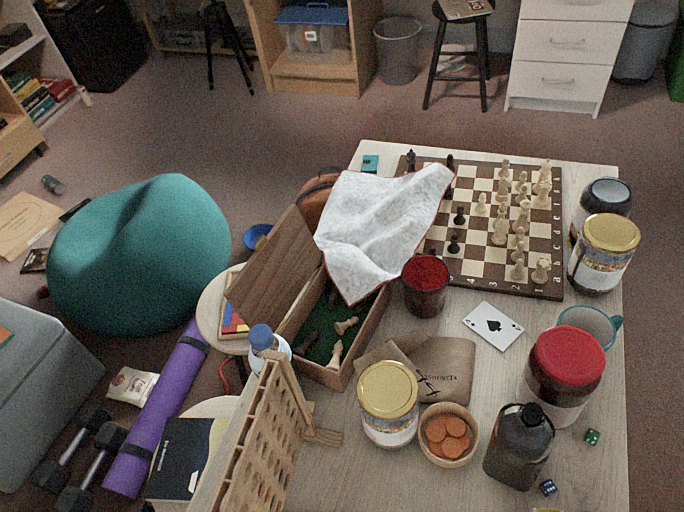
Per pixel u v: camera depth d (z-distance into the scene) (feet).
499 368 2.666
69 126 9.606
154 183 5.764
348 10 7.745
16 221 7.661
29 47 9.017
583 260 2.696
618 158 7.117
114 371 5.820
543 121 7.882
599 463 2.298
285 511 2.331
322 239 3.372
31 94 9.269
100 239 6.173
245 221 7.224
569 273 2.874
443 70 9.227
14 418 4.760
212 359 5.761
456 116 8.258
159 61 10.950
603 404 2.472
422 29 9.574
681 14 7.549
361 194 3.622
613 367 2.590
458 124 8.109
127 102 9.938
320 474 2.421
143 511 4.660
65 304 5.626
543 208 3.328
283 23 8.603
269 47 9.023
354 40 8.105
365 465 2.423
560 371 2.040
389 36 9.903
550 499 2.227
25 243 7.389
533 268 3.016
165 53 11.175
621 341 2.680
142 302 5.380
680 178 6.711
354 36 8.071
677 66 7.568
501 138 7.741
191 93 9.855
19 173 8.766
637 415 4.756
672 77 7.773
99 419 5.205
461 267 3.089
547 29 6.942
